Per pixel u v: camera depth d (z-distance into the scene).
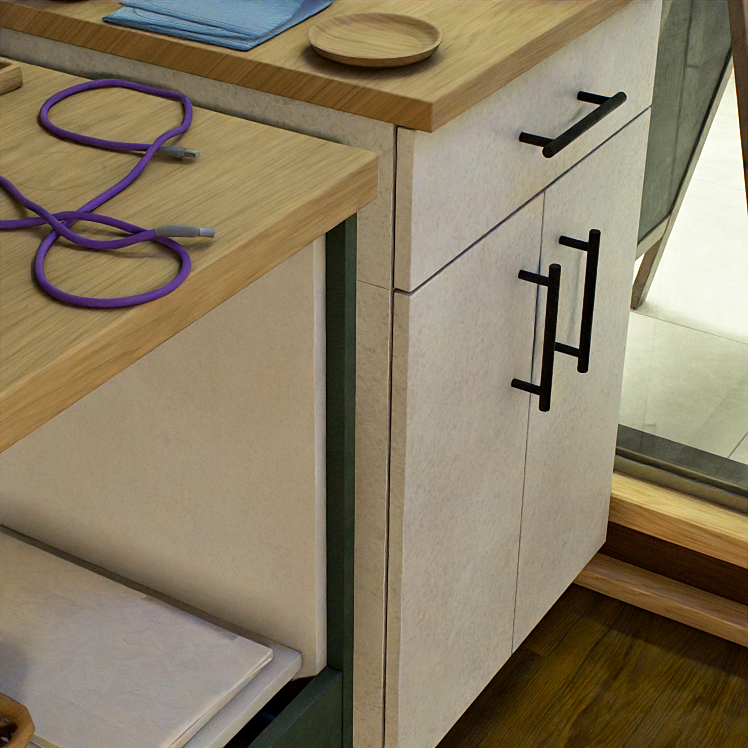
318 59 1.435
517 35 1.495
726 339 2.843
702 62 2.507
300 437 1.392
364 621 1.680
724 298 2.971
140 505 1.544
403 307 1.473
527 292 1.695
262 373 1.382
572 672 2.101
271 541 1.469
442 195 1.462
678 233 3.198
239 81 1.450
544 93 1.591
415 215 1.427
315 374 1.352
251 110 1.464
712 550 2.099
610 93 1.738
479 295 1.593
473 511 1.737
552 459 1.902
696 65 2.484
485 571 1.817
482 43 1.475
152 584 1.587
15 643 1.497
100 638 1.505
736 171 3.456
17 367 0.981
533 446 1.836
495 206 1.566
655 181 2.615
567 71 1.624
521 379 1.749
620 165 1.824
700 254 3.121
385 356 1.507
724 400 2.671
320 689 1.499
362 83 1.387
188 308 1.095
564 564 2.047
